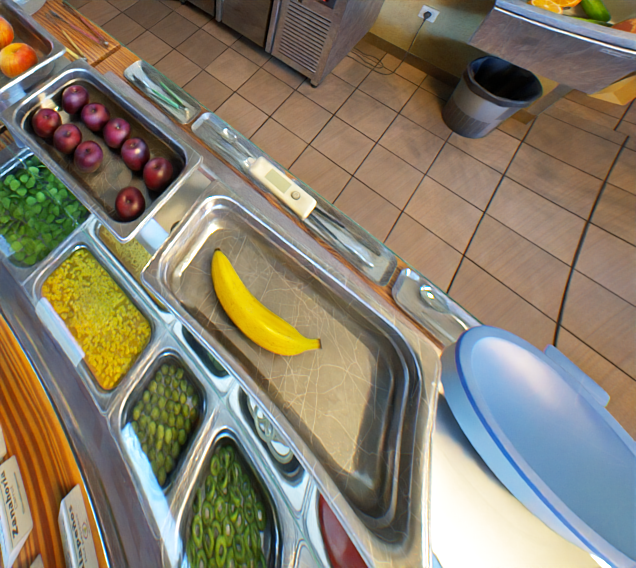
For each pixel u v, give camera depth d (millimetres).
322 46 2238
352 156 2309
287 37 2384
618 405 1799
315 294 629
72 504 880
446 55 2514
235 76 2657
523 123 2449
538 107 2352
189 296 629
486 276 1966
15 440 949
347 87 2603
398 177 2236
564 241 2080
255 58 2752
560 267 2015
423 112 2489
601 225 2137
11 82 802
